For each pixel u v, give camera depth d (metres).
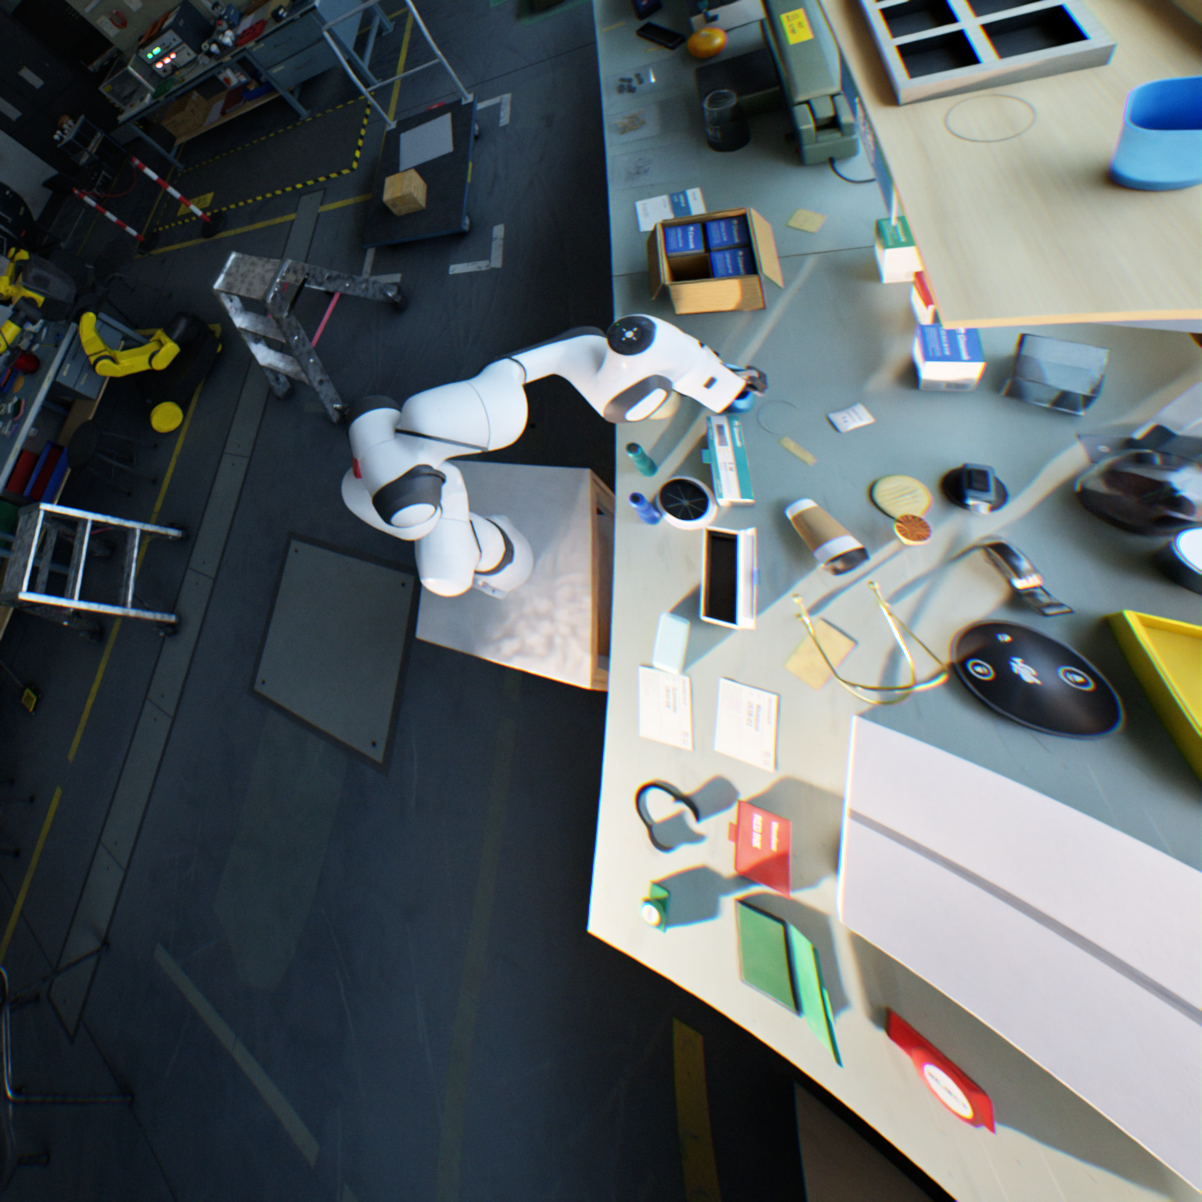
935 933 0.461
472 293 2.376
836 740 0.624
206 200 4.723
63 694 2.744
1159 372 0.580
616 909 0.675
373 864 1.470
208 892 1.720
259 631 2.195
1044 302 0.422
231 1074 1.351
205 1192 1.230
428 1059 1.128
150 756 2.194
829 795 0.601
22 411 3.174
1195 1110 0.385
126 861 1.982
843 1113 0.783
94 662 2.724
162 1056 1.485
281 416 2.780
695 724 0.738
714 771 0.693
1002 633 0.558
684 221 1.050
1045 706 0.512
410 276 2.681
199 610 2.461
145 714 2.334
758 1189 0.797
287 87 4.088
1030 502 0.606
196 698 2.212
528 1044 1.042
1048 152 0.465
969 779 0.491
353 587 2.027
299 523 2.357
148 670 2.465
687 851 0.663
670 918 0.634
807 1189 0.655
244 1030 1.401
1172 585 0.510
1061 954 0.424
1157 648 0.497
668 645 0.796
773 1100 0.822
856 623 0.672
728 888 0.615
